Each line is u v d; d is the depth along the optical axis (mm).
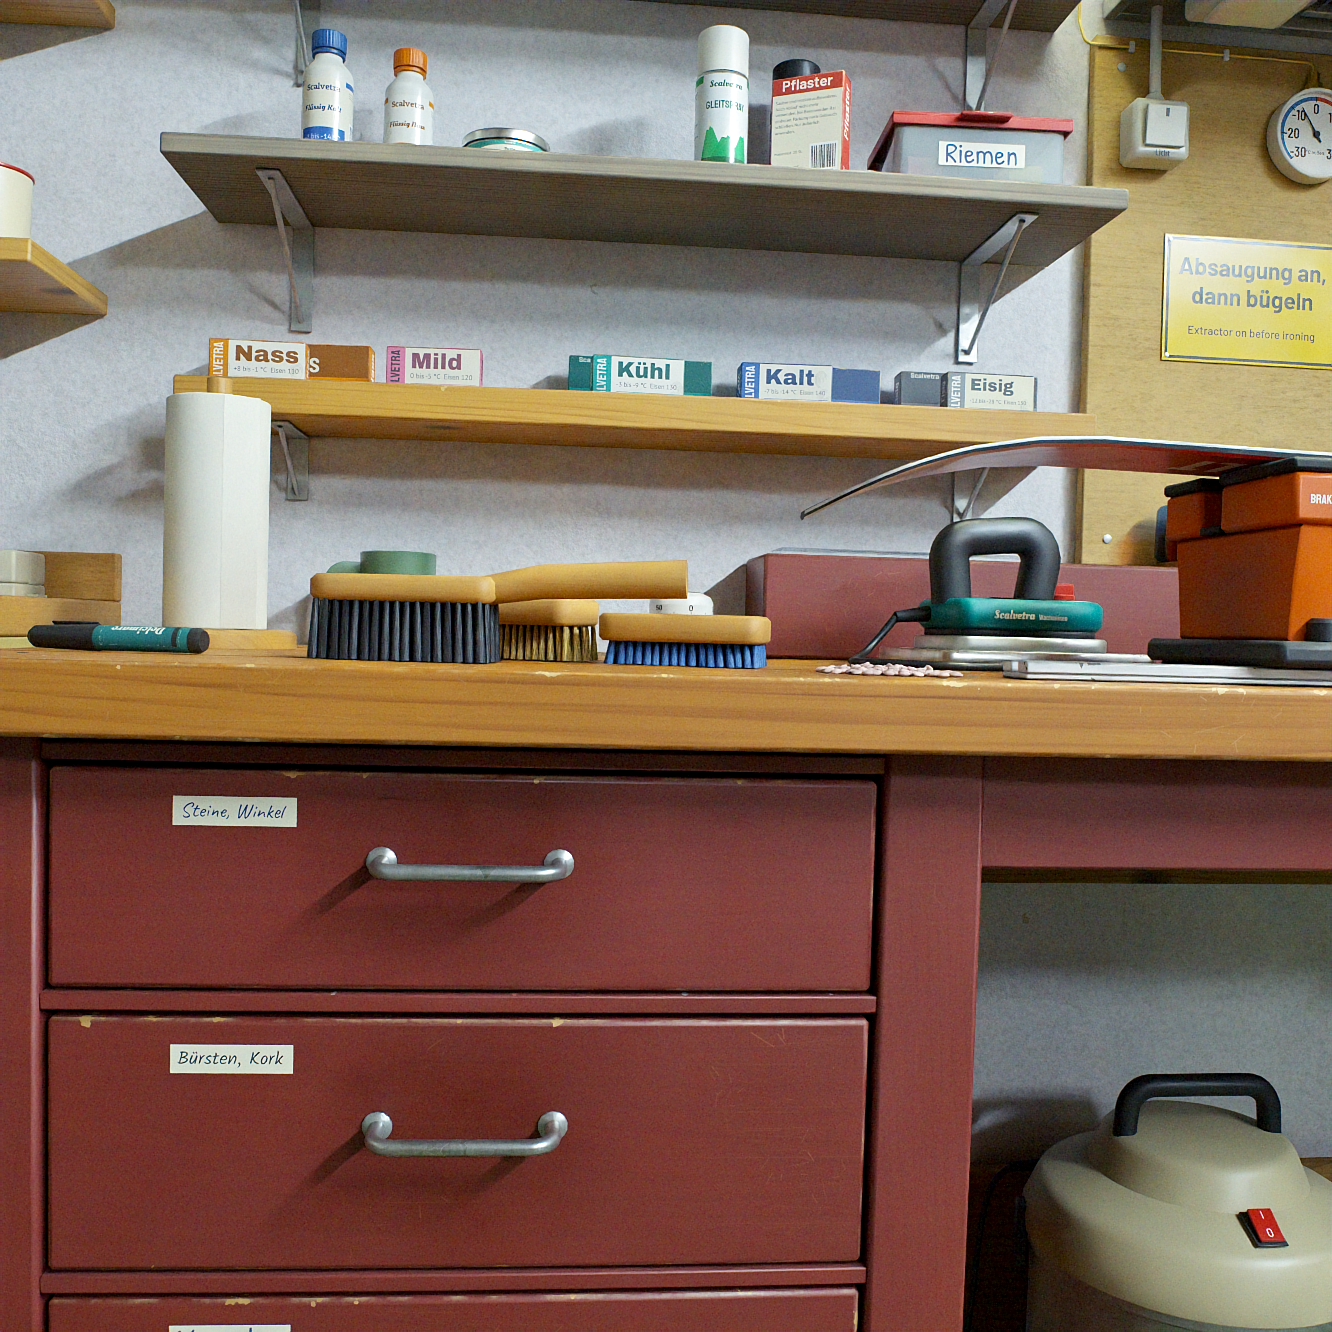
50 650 862
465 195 1202
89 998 763
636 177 1144
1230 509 883
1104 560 1378
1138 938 1418
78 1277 768
